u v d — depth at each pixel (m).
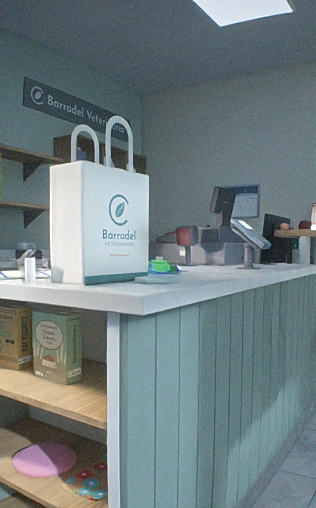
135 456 0.801
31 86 3.186
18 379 1.057
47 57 3.318
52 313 1.040
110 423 0.796
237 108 3.900
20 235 3.189
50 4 2.617
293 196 3.656
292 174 3.651
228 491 1.243
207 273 1.304
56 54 3.399
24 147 3.183
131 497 0.794
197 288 0.891
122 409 0.780
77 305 0.801
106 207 0.917
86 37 3.155
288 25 2.878
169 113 4.311
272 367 1.568
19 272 1.193
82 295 0.793
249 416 1.367
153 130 4.430
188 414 0.987
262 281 1.267
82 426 1.283
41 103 3.284
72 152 0.979
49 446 1.170
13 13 2.695
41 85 3.271
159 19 2.882
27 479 1.020
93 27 2.993
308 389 2.155
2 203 2.704
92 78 3.799
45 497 0.943
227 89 3.944
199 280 1.032
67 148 3.336
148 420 0.836
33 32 3.022
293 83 3.597
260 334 1.428
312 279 2.109
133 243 0.999
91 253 0.886
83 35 3.119
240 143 3.902
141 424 0.815
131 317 0.771
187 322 0.964
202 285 0.914
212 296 0.959
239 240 2.028
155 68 3.775
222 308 1.137
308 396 2.168
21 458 1.092
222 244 1.806
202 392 1.048
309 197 3.581
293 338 1.825
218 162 4.034
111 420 0.794
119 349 0.777
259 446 1.482
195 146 4.163
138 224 1.011
